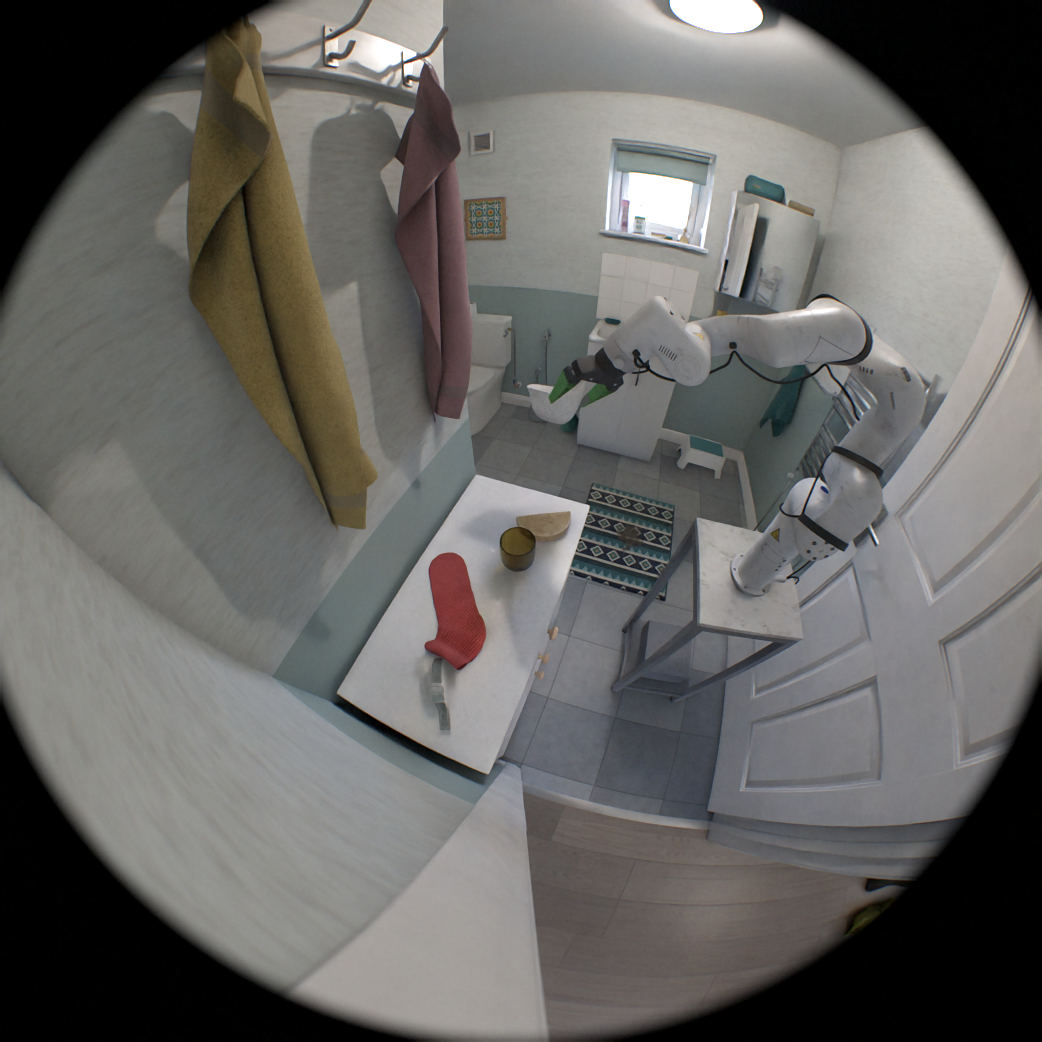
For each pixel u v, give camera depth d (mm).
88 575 112
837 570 716
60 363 79
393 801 194
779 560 564
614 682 1256
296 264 210
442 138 284
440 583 711
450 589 700
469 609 667
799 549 458
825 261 1023
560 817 871
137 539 185
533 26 372
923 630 329
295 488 390
